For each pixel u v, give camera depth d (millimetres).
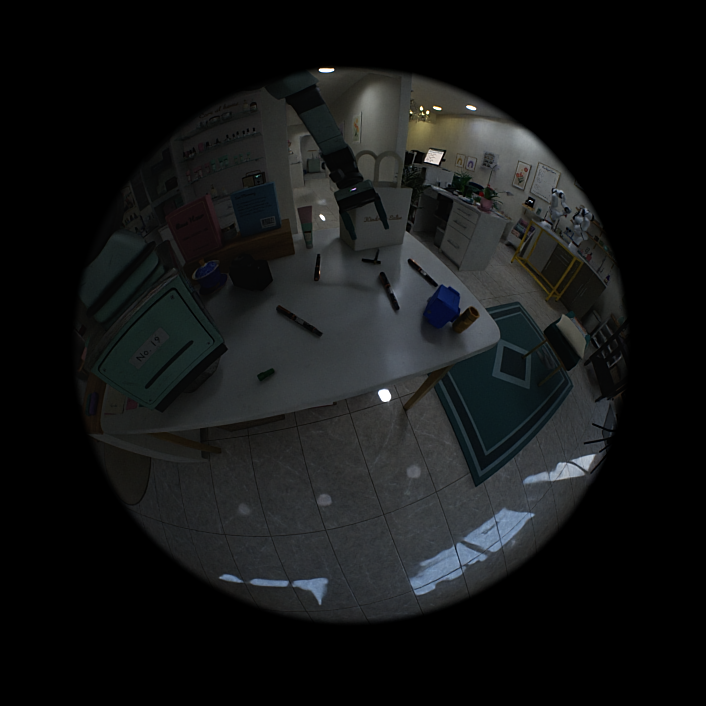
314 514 712
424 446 921
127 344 135
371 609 320
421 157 3895
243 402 311
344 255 582
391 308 447
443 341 395
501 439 893
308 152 6795
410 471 847
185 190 903
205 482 725
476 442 904
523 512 567
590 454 600
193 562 344
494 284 1819
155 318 163
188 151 654
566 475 603
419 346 387
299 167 4144
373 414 1032
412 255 600
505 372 1166
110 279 93
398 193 469
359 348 382
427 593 362
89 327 874
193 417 282
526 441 853
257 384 332
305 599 360
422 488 788
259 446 901
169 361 208
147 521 390
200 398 306
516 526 521
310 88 118
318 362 363
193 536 481
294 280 505
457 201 1471
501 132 1334
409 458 888
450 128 2360
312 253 591
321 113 185
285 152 1136
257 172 1208
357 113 1450
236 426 871
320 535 643
